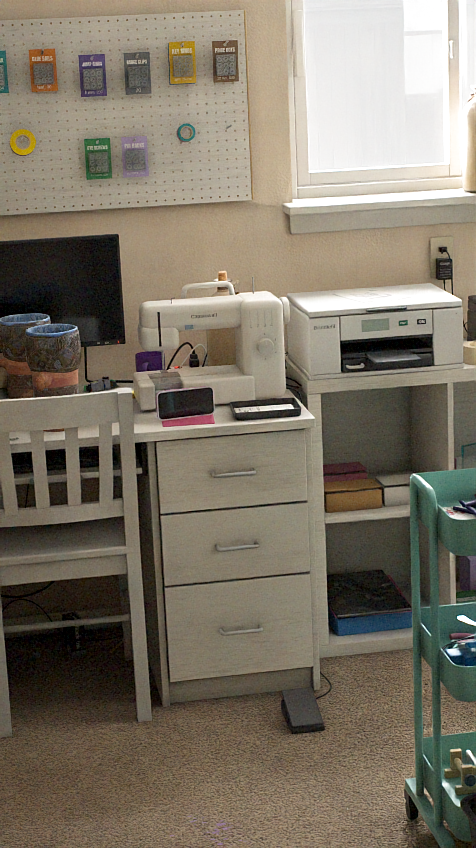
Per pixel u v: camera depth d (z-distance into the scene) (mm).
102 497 4053
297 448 4145
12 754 4033
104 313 4446
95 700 4327
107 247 4406
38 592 4707
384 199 4620
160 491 4110
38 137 4461
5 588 4765
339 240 4694
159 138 4517
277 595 4228
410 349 4382
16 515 4033
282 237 4664
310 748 3992
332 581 4816
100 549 4097
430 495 3236
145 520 4321
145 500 4274
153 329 4235
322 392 4361
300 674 4332
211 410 4192
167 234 4606
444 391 4450
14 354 4212
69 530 4254
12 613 4786
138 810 3721
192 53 4429
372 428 4822
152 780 3863
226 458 4119
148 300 4640
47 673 4519
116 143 4500
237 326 4280
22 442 4011
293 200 4694
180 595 4183
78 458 4003
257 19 4511
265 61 4542
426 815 3450
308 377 4372
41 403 3933
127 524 4088
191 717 4196
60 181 4498
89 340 4456
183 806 3730
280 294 4702
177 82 4446
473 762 3517
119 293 4440
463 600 4740
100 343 4462
